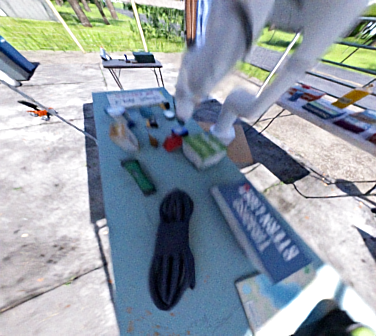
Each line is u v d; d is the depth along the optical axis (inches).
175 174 14.33
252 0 4.58
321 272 9.70
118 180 13.26
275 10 7.04
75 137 54.59
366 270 32.61
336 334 7.11
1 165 43.12
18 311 23.91
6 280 26.31
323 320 8.11
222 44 5.58
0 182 39.35
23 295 25.21
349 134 26.35
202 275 9.02
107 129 18.35
